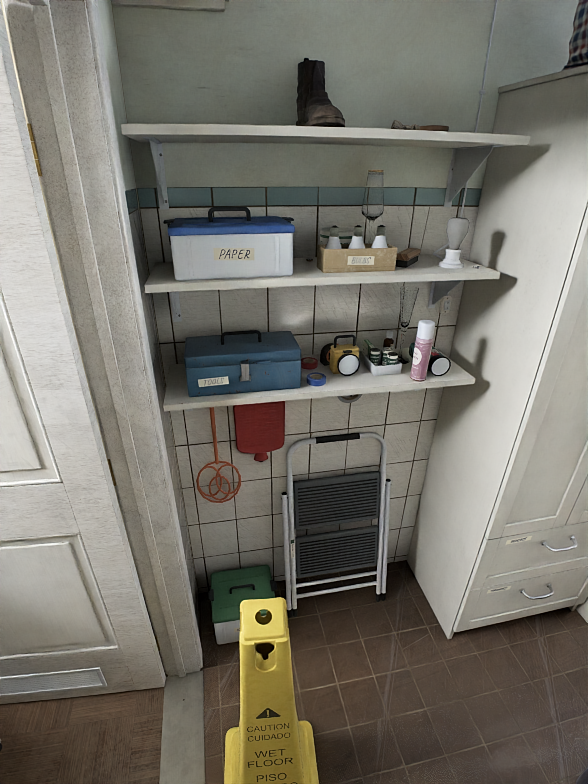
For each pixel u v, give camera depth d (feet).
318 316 4.625
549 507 4.707
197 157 3.685
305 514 5.606
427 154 4.033
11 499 3.503
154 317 4.255
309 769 4.294
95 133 2.509
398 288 4.646
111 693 5.122
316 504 5.601
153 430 3.565
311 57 3.486
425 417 5.598
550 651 5.593
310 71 3.229
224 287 3.369
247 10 3.252
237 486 5.438
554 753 4.544
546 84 3.320
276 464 5.493
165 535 4.152
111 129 2.576
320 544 5.785
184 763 4.483
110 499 3.642
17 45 2.237
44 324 2.852
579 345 3.671
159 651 5.083
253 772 3.584
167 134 2.802
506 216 3.962
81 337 3.080
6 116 2.271
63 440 3.301
